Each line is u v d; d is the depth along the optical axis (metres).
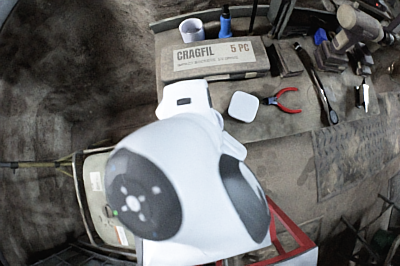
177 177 0.089
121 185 0.093
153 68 1.076
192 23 0.443
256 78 0.452
